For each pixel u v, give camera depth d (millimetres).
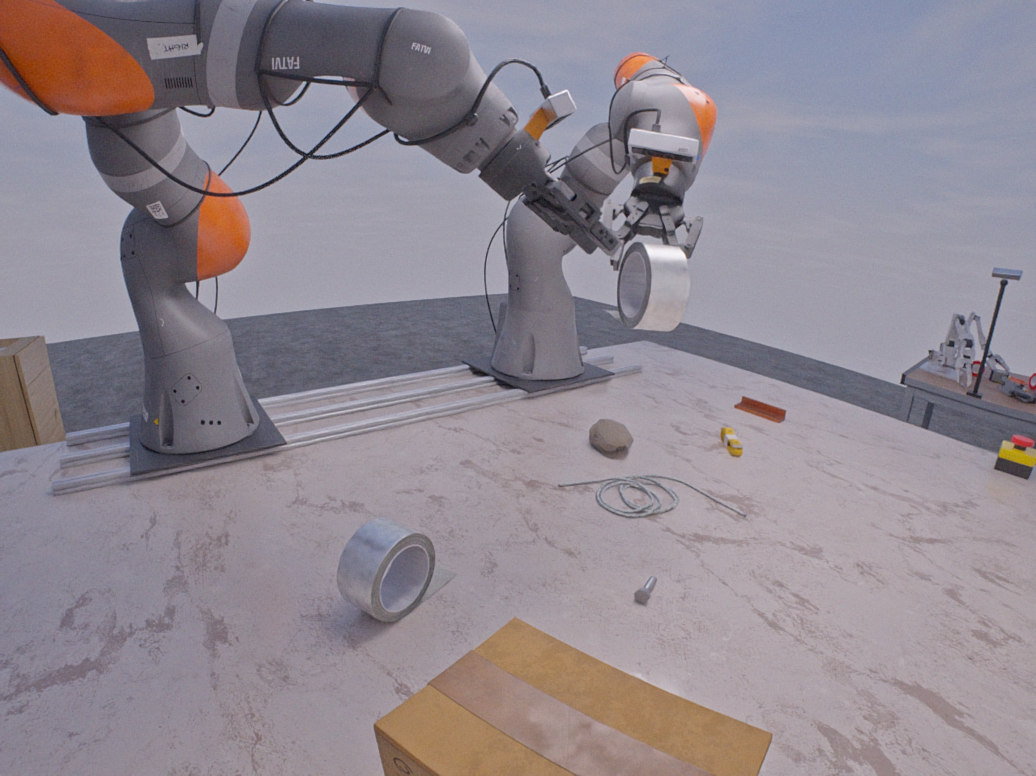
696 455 988
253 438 899
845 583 601
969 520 722
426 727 295
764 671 473
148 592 521
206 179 708
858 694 423
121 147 538
